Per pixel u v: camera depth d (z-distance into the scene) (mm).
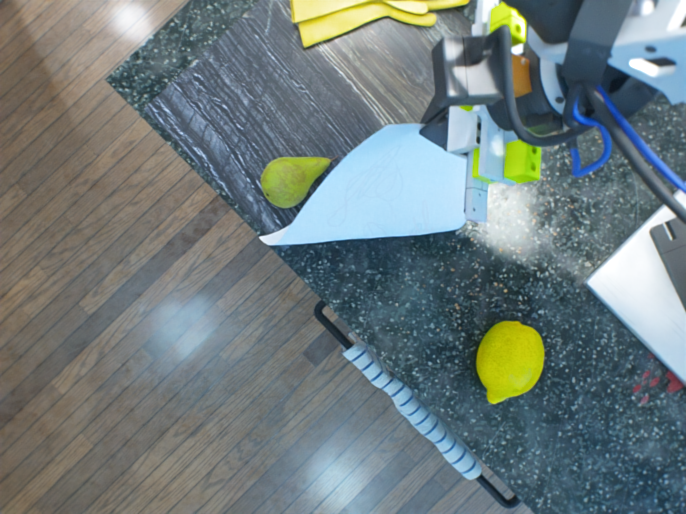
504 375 635
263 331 1619
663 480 688
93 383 1613
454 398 700
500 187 722
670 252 688
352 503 1575
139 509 1581
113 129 1676
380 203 633
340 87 734
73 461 1595
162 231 1648
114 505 1583
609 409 696
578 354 702
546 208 719
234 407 1602
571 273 711
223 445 1593
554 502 688
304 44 730
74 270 1641
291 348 1614
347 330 1616
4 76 1694
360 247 717
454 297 710
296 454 1588
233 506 1578
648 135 725
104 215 1654
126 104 1682
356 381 1604
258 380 1607
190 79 738
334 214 630
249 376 1609
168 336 1621
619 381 699
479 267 713
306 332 1617
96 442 1598
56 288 1637
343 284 714
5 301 1636
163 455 1593
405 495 1575
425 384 702
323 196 598
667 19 294
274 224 720
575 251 713
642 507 686
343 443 1589
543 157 724
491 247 715
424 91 732
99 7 1709
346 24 733
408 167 599
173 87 737
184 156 731
